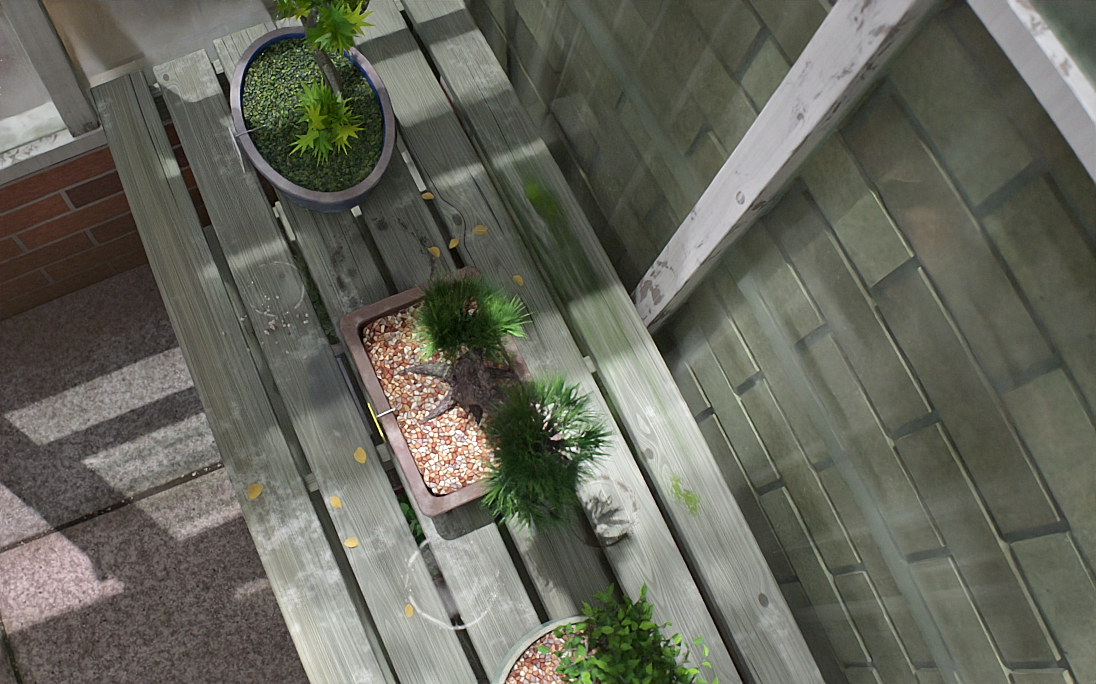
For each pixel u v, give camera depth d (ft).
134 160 3.568
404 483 3.144
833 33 1.918
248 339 4.623
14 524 5.436
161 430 5.655
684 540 3.096
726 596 3.004
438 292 2.704
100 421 5.670
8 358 5.805
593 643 2.382
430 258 3.431
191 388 5.750
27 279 5.550
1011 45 1.497
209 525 5.453
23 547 5.388
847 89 1.955
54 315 5.910
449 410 3.018
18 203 4.791
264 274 3.404
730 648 3.783
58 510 5.472
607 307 3.368
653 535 3.079
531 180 3.545
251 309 3.357
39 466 5.564
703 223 2.803
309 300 3.371
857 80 1.925
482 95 3.680
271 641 5.221
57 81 4.066
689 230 2.905
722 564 3.042
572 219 3.491
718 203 2.673
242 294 3.377
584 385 3.265
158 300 5.952
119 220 5.395
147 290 5.975
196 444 5.627
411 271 3.412
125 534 5.427
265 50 3.531
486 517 3.101
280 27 3.791
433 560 4.051
